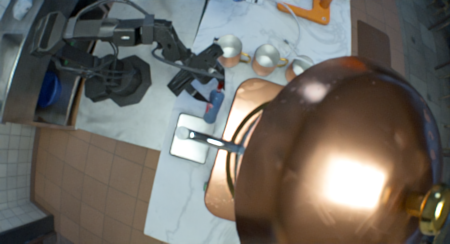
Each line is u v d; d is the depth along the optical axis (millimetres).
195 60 369
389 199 101
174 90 436
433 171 102
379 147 114
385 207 100
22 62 817
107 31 345
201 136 389
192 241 614
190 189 640
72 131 1601
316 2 704
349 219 108
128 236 1467
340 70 157
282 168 137
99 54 767
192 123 665
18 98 846
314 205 120
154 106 731
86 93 688
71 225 1471
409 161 104
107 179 1540
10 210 1036
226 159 417
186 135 328
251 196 150
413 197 93
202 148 654
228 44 676
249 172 157
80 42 1509
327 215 115
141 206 1507
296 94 161
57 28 314
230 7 726
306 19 716
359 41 1666
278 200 132
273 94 459
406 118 119
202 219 626
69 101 1435
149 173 1545
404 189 100
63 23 318
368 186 108
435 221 61
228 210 426
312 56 694
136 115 727
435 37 1697
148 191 1525
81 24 335
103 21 345
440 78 1570
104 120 727
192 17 777
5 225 817
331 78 153
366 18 1712
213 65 354
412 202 91
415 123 117
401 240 95
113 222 1485
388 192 102
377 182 106
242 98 459
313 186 123
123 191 1525
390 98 128
